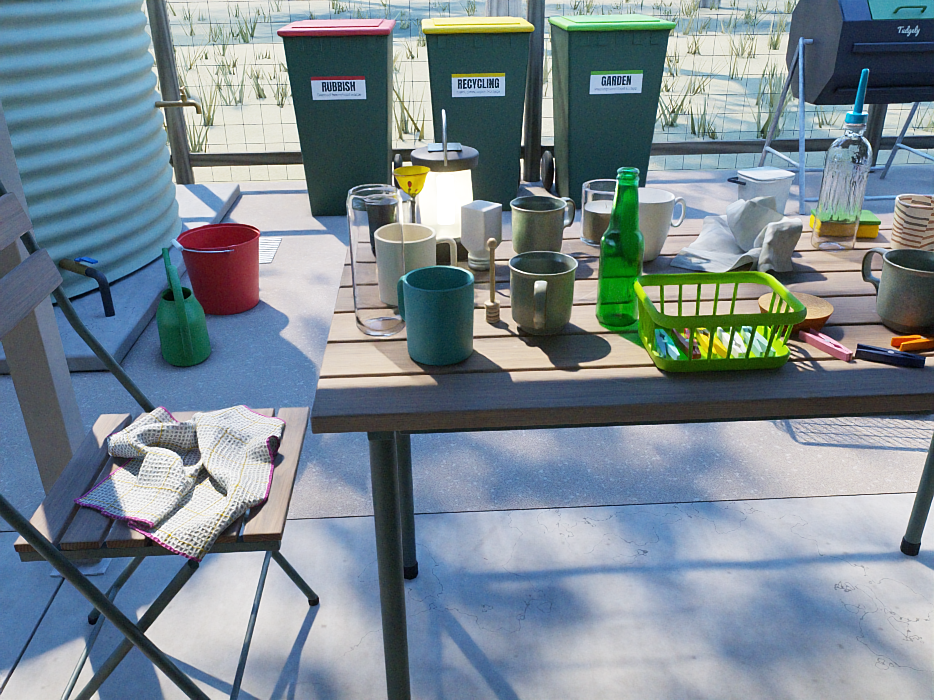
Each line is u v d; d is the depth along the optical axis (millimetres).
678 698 1421
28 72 2592
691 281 1009
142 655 1523
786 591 1651
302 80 3684
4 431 2242
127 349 2651
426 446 2148
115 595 1543
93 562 1745
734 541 1791
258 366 2571
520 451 2121
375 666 1493
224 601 1646
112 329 2687
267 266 3377
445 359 950
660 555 1753
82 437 1678
